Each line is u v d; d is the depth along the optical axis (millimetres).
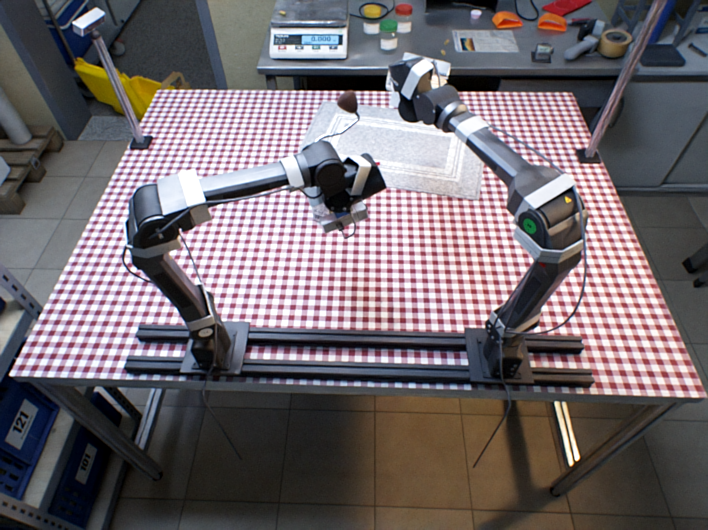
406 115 898
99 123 3115
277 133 1581
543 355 1062
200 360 988
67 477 1455
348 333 1071
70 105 2933
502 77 1840
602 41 1775
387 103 1677
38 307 1234
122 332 1117
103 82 2804
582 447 1788
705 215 2512
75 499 1519
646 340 1081
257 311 1147
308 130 1582
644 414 1133
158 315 1145
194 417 1885
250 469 1759
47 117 2883
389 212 1345
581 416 1860
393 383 1027
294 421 1868
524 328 896
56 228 2538
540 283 767
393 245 1269
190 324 893
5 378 1476
